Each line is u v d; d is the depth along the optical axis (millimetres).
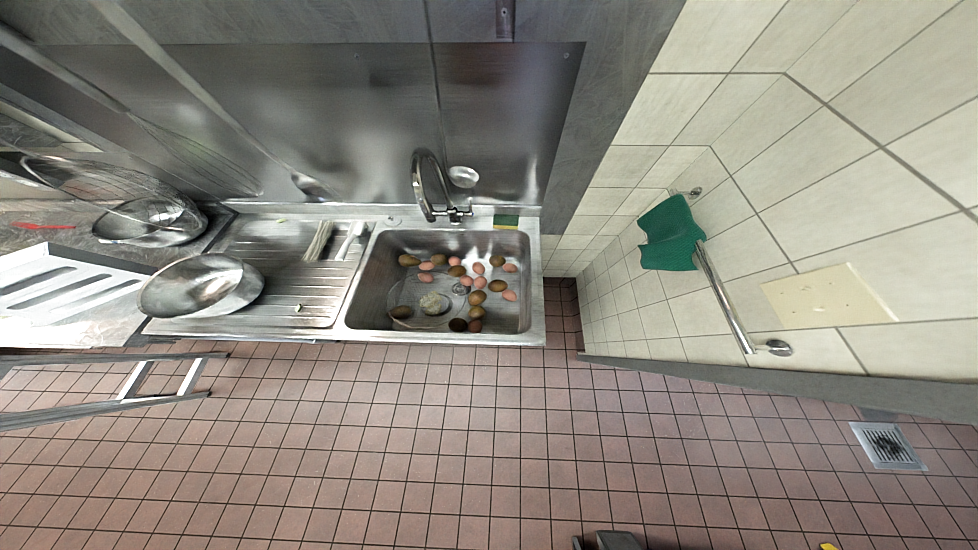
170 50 384
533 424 1233
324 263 737
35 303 604
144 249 766
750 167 440
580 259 1213
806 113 359
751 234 433
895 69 277
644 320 752
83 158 623
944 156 244
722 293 424
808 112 357
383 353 1427
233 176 675
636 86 417
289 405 1292
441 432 1220
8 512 1086
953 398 228
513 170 621
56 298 600
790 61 376
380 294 807
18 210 860
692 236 489
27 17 350
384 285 831
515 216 777
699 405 1267
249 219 831
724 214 489
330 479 1130
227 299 580
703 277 534
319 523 1054
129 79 429
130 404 1035
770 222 403
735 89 418
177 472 1151
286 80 423
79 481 1139
